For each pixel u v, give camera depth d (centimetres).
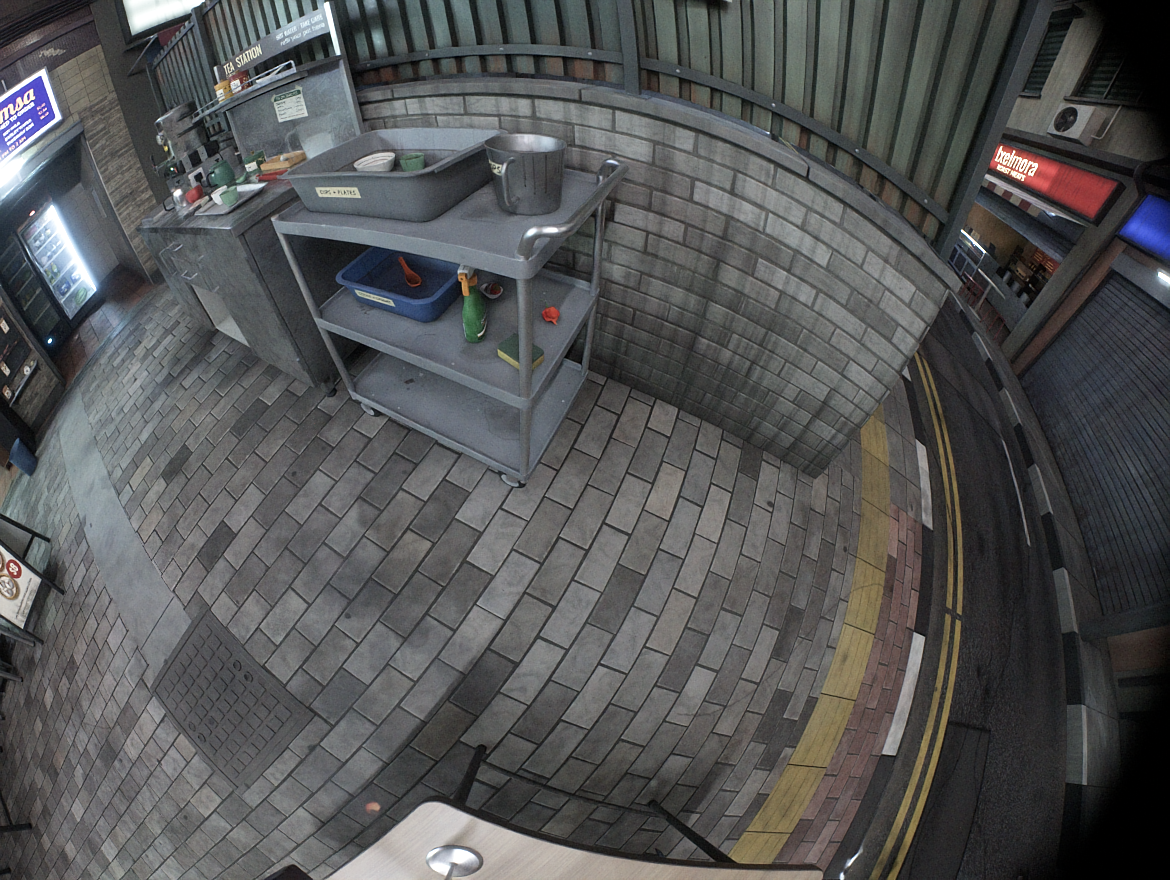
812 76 28.3
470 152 68.9
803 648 73.2
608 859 17.2
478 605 112.0
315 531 132.1
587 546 117.4
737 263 83.9
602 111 74.2
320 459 149.1
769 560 98.5
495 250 66.1
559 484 131.2
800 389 94.0
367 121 108.8
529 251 58.2
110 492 152.8
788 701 63.0
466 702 93.5
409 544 126.1
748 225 73.1
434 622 110.1
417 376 145.8
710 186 72.8
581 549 117.5
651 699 83.1
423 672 100.9
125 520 141.6
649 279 109.1
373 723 91.0
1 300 129.9
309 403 166.1
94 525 141.2
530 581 114.2
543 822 61.6
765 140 52.7
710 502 117.1
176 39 95.0
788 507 107.2
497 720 88.7
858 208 40.2
